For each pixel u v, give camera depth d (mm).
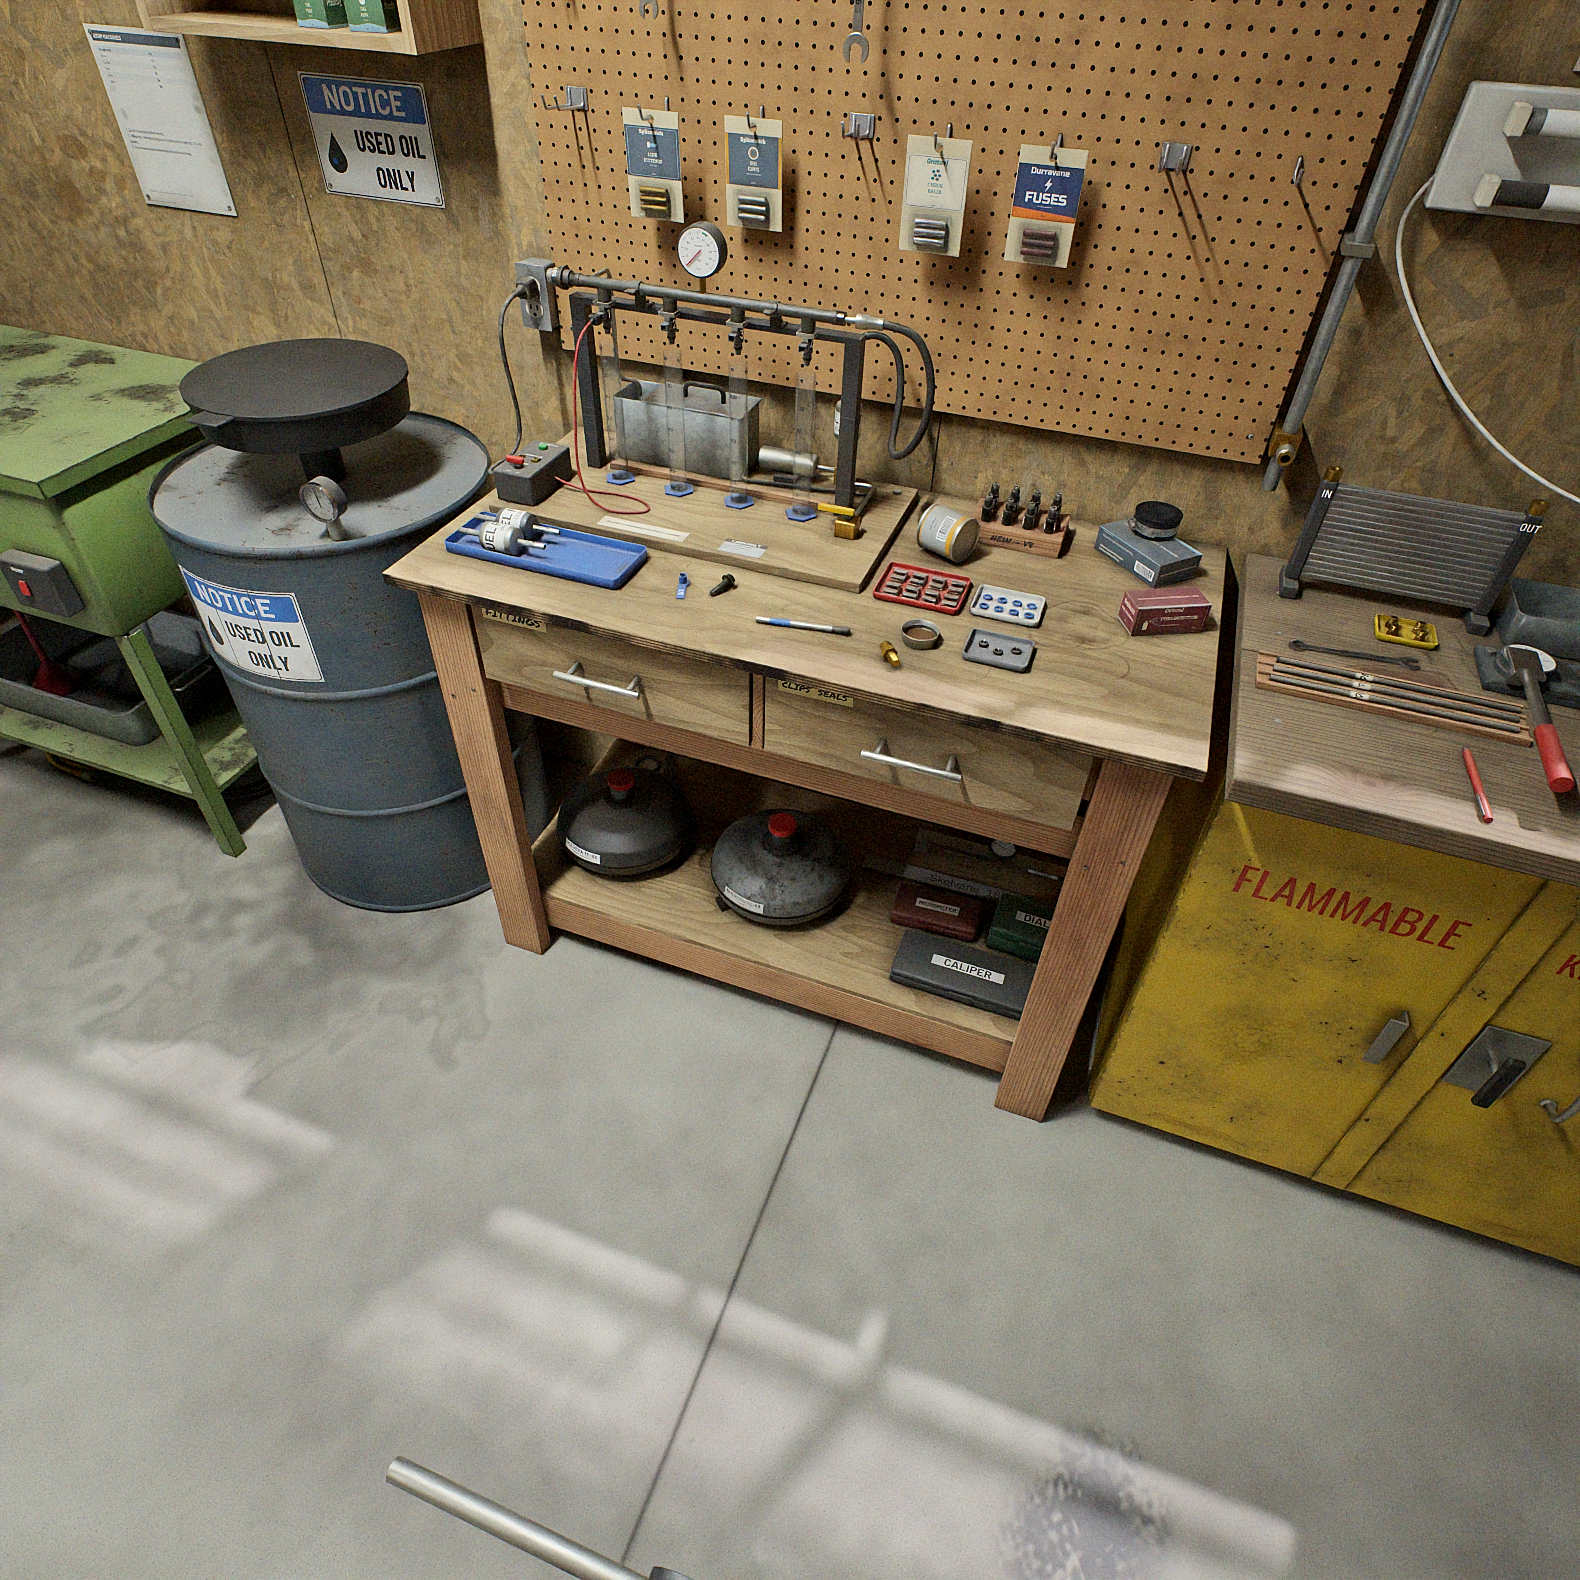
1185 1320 1603
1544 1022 1351
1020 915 1932
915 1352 1558
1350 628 1466
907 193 1414
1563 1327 1610
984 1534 1388
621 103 1519
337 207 1819
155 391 1950
